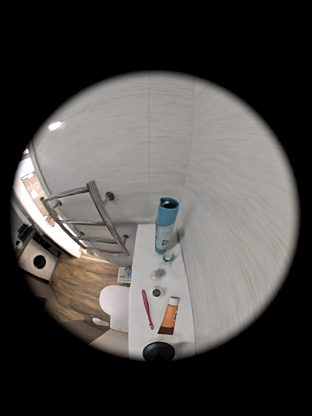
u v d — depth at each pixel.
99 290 0.809
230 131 0.054
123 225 0.431
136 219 0.401
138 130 0.158
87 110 0.075
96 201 0.208
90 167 0.215
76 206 0.324
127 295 0.581
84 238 0.371
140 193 0.305
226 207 0.103
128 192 0.300
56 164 0.162
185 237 0.283
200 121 0.106
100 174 0.239
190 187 0.235
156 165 0.236
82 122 0.099
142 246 0.326
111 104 0.085
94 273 1.004
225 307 0.055
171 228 0.190
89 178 0.242
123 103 0.091
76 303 0.508
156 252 0.304
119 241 0.369
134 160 0.222
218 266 0.108
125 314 0.422
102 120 0.117
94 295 0.724
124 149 0.194
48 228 0.588
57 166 0.169
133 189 0.292
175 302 0.149
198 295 0.141
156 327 0.105
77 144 0.146
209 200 0.149
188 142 0.182
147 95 0.079
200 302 0.123
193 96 0.069
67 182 0.231
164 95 0.079
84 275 0.927
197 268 0.179
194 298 0.154
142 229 0.396
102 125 0.128
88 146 0.163
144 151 0.204
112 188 0.283
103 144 0.172
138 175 0.257
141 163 0.230
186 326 0.099
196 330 0.078
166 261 0.236
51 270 0.678
